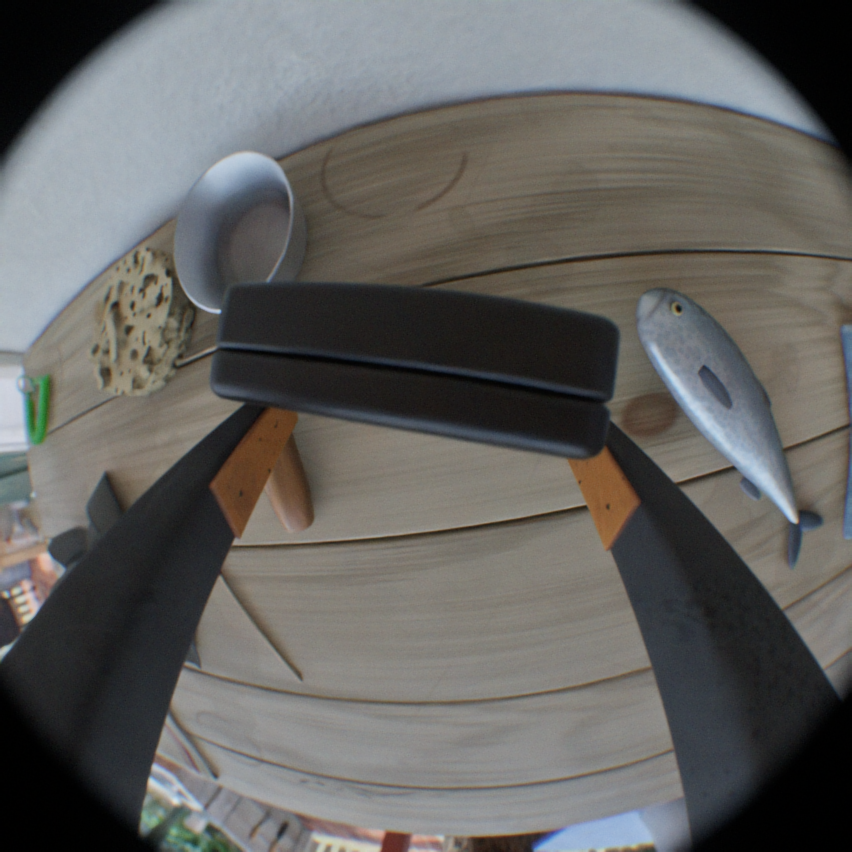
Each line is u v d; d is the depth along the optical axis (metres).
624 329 0.132
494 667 0.151
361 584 0.159
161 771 0.779
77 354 0.193
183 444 0.172
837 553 0.109
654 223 0.125
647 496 0.056
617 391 0.135
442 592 0.152
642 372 0.132
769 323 0.117
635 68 0.103
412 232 0.145
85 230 0.140
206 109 0.105
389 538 0.158
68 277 0.174
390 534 0.154
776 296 0.114
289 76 0.104
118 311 0.152
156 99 0.083
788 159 0.098
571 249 0.134
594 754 0.143
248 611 0.173
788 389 0.116
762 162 0.105
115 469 0.187
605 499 0.067
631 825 0.199
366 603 0.159
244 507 0.066
